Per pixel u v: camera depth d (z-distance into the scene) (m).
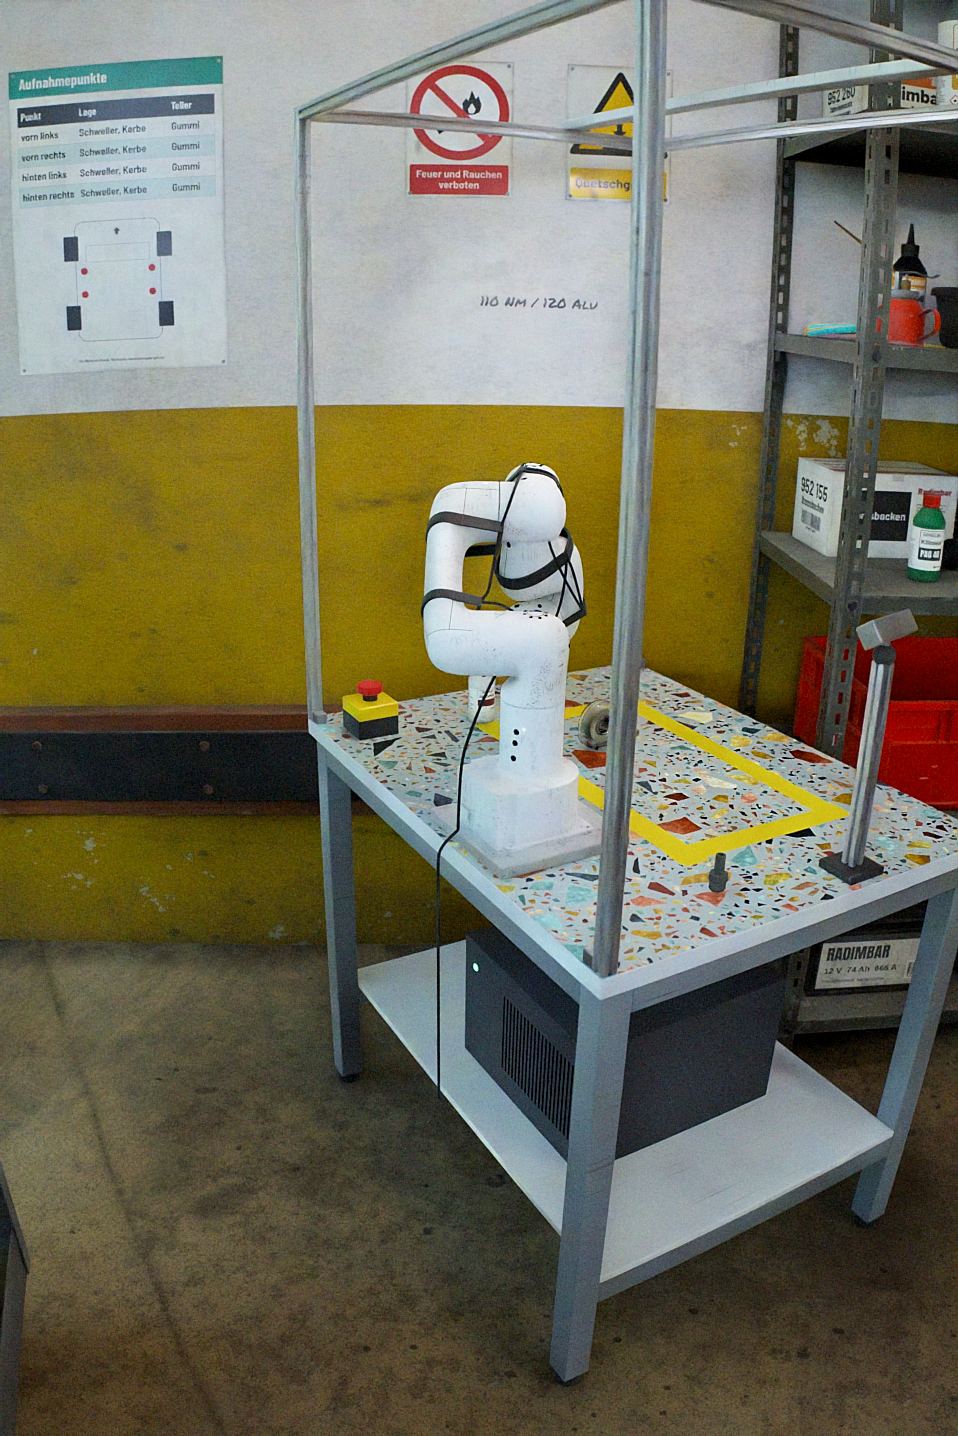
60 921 2.490
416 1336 1.513
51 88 1.840
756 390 2.108
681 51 1.864
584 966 1.164
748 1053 1.631
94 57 1.826
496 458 2.143
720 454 2.153
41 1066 2.075
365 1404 1.395
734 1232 1.474
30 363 2.032
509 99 1.891
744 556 2.232
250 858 2.444
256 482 2.143
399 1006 1.932
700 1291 1.588
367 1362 1.465
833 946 2.061
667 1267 1.423
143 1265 1.618
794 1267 1.624
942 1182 1.781
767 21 1.843
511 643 1.319
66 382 2.052
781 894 1.299
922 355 1.588
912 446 2.156
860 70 1.148
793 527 2.140
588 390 2.100
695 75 1.881
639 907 1.274
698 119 1.913
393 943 2.537
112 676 2.277
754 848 1.410
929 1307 1.523
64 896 2.466
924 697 2.252
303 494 1.683
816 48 1.862
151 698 2.298
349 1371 1.448
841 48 1.862
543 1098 1.594
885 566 1.925
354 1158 1.877
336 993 1.994
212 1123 1.949
